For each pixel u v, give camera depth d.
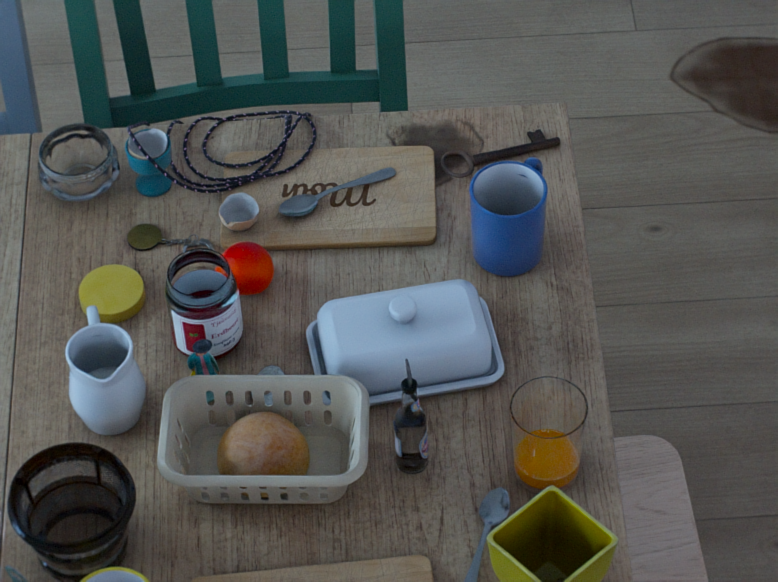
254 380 2.172
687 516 2.501
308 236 2.368
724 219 3.382
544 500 2.056
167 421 2.140
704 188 3.425
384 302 2.241
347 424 2.190
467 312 2.229
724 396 3.166
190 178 2.441
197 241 2.381
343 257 2.360
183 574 2.111
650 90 3.565
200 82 2.777
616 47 3.631
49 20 3.717
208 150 2.467
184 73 3.624
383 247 2.367
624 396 3.172
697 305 3.276
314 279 2.342
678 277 3.311
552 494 2.056
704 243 3.353
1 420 2.235
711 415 3.145
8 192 2.437
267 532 2.139
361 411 2.141
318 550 2.123
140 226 2.392
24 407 2.245
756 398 3.162
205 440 2.206
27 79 2.703
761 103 3.538
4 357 2.287
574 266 2.342
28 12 3.732
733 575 2.972
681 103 3.544
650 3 3.696
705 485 3.068
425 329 2.217
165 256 2.369
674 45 3.630
